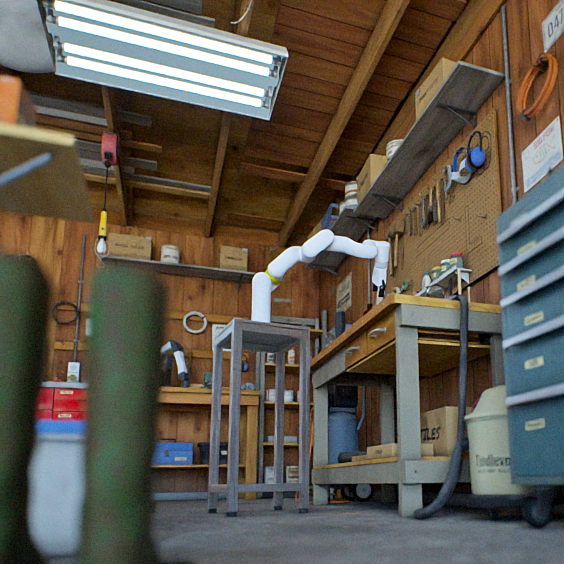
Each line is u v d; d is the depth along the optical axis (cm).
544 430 157.8
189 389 475.3
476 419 201.3
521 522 186.9
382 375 387.9
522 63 262.6
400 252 386.0
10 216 505.6
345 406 409.7
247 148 450.9
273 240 601.6
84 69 327.4
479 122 298.0
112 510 58.8
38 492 119.5
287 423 567.1
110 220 543.7
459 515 228.2
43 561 68.8
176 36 300.5
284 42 342.9
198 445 502.2
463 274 294.6
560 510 223.2
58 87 438.1
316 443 362.8
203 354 545.8
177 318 542.4
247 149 452.3
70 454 122.3
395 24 307.2
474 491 202.5
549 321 157.9
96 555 57.5
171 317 540.5
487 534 149.4
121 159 457.8
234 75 334.6
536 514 164.2
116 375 60.5
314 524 195.4
